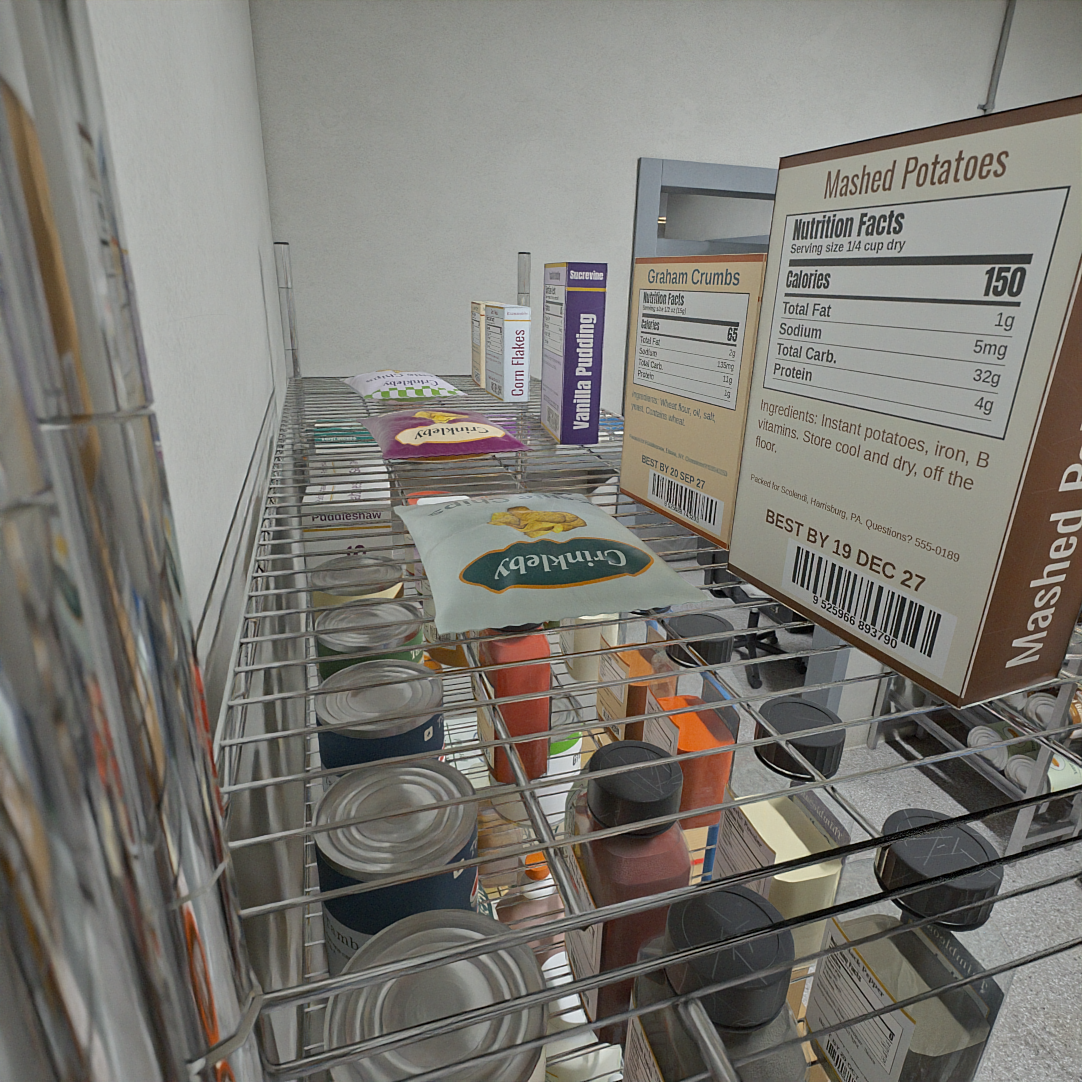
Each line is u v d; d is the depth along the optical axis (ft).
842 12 6.200
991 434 0.898
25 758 0.239
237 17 3.680
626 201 6.185
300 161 5.329
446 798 1.559
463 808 1.526
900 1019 1.310
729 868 1.872
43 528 0.238
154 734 0.431
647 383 1.770
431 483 6.520
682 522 1.702
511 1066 1.031
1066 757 0.921
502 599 1.098
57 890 0.259
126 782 0.429
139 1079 0.309
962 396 0.928
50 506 0.240
